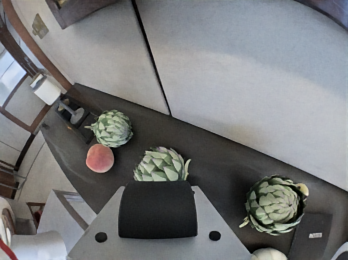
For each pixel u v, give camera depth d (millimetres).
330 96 89
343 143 108
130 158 344
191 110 294
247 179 270
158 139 360
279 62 107
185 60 179
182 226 51
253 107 187
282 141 208
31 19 200
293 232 180
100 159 284
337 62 58
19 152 1495
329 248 104
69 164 366
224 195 263
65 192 496
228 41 122
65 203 413
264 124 203
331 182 190
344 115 85
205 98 233
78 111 454
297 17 59
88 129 416
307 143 169
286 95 134
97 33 199
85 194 307
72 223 345
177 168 220
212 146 325
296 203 138
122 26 165
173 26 136
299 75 102
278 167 266
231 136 299
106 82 399
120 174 325
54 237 284
